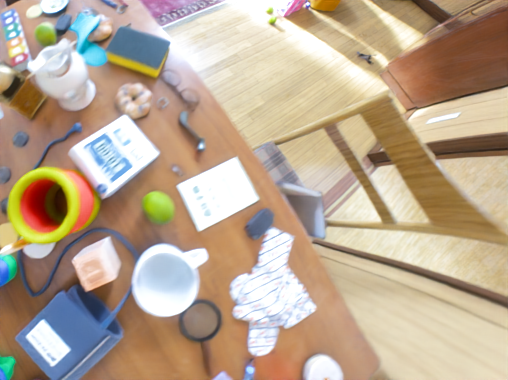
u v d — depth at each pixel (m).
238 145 0.431
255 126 1.214
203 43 1.380
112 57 0.469
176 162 0.422
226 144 0.432
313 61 1.349
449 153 0.739
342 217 1.057
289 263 0.365
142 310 0.347
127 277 0.364
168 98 0.461
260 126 1.214
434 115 0.969
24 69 0.486
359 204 1.074
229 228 0.386
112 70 0.482
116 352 0.325
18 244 0.294
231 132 0.439
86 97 0.440
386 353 0.326
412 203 1.061
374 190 0.455
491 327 0.300
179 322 0.340
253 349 0.319
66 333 0.279
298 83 1.297
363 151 1.164
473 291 0.333
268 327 0.330
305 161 1.152
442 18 1.494
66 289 0.357
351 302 0.461
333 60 1.356
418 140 0.331
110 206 0.399
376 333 0.361
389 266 0.474
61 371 0.258
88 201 0.329
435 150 0.777
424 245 0.986
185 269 0.346
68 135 0.429
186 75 0.477
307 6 1.471
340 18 1.483
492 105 0.767
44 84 0.346
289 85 1.292
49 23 0.522
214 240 0.380
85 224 0.363
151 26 0.518
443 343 0.305
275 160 0.705
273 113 1.237
